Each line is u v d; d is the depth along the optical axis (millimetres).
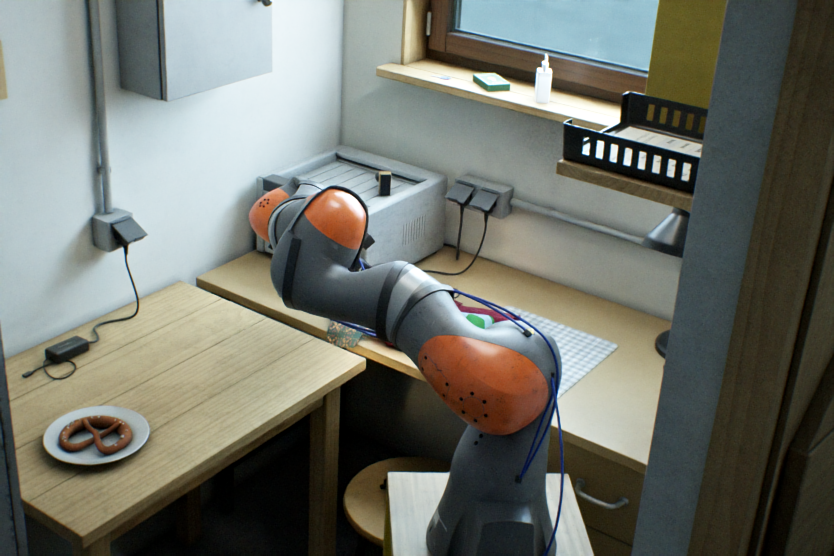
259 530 3107
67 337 2528
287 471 3360
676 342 1486
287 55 2909
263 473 3345
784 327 1374
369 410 3497
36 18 2248
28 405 2271
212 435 2207
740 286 1405
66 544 2766
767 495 1525
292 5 2868
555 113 2672
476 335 1847
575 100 2764
